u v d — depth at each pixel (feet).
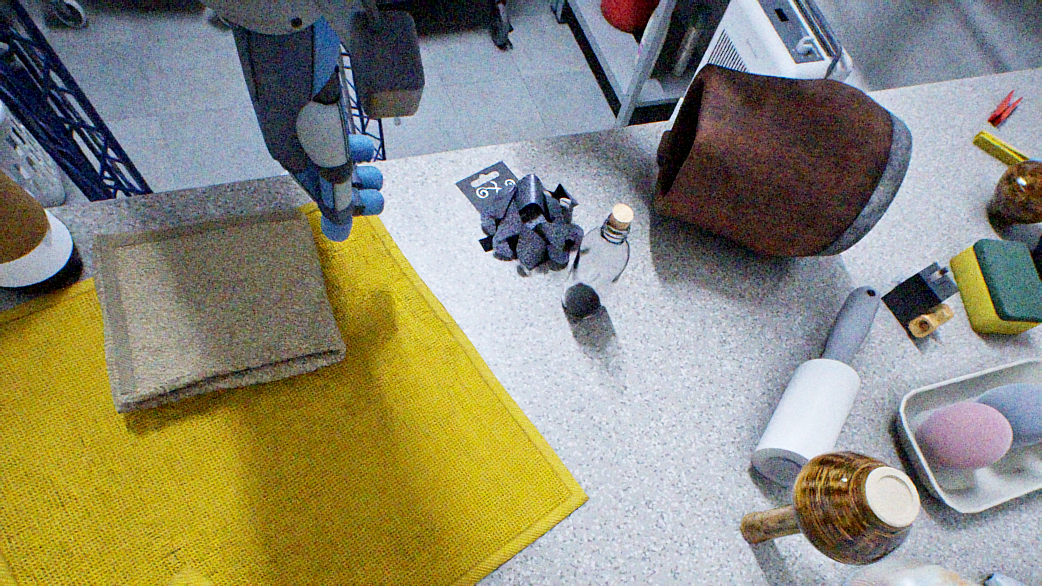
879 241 1.674
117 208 1.200
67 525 0.992
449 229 1.363
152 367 1.018
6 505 0.980
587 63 5.889
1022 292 1.579
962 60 3.650
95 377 1.080
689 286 1.465
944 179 1.833
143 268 1.098
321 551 1.068
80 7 4.603
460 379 1.240
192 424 1.091
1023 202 1.688
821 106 1.151
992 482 1.445
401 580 1.081
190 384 1.046
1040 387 1.362
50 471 1.013
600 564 1.179
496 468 1.194
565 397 1.286
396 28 0.422
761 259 1.549
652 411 1.323
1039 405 1.327
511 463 1.204
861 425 1.442
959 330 1.627
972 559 1.384
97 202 1.195
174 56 4.829
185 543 1.023
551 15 6.004
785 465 1.219
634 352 1.364
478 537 1.138
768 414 1.391
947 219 1.772
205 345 1.053
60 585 0.961
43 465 1.014
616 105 5.784
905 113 1.901
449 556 1.114
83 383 1.072
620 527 1.214
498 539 1.145
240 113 4.789
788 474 1.242
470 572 1.112
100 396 1.071
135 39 4.799
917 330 1.547
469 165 1.437
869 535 0.894
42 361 1.069
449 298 1.303
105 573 0.981
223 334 1.067
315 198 0.908
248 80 0.684
